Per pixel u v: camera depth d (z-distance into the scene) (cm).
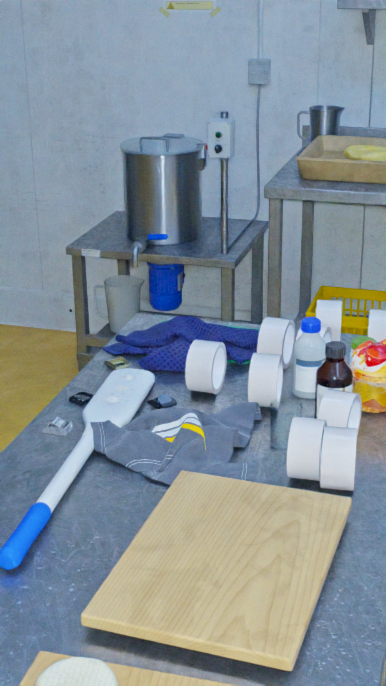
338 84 371.6
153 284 380.4
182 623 117.2
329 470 144.9
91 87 400.6
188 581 124.6
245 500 141.9
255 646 113.3
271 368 170.5
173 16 380.1
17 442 165.0
